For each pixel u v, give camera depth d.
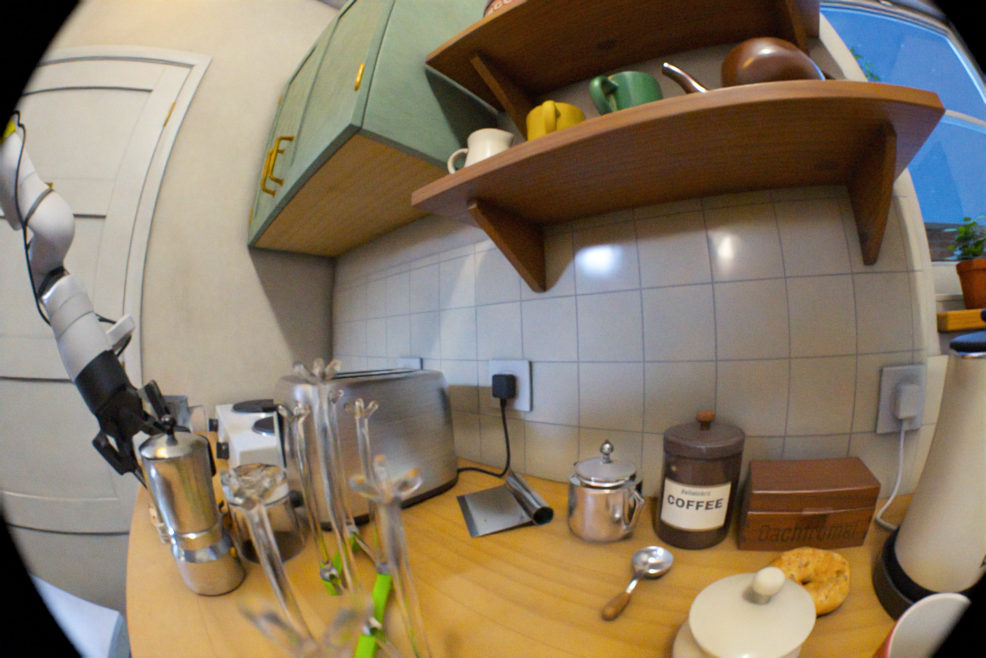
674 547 0.285
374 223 0.736
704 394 0.383
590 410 0.481
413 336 0.729
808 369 0.298
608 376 0.466
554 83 0.501
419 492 0.433
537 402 0.536
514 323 0.565
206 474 0.196
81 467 0.274
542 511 0.402
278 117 0.745
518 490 0.434
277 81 0.761
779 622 0.086
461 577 0.269
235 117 0.672
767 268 0.333
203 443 0.204
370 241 0.875
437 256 0.685
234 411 0.602
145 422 0.212
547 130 0.340
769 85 0.165
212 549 0.172
